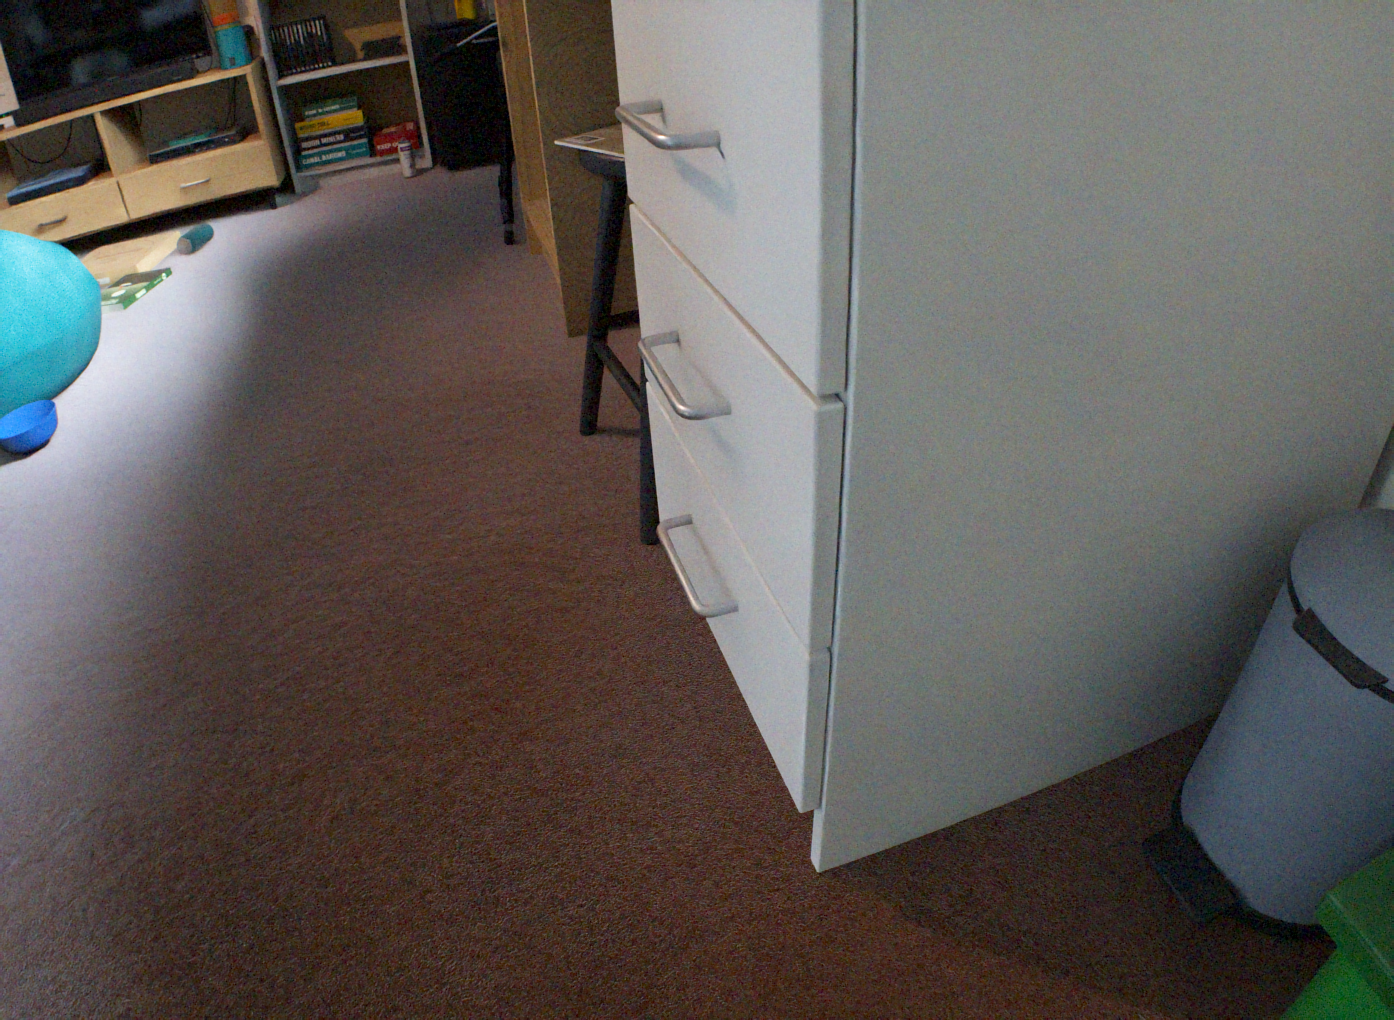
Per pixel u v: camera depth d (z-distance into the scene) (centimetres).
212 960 67.3
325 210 263.3
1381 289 54.2
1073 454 53.0
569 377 152.4
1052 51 36.6
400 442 137.9
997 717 68.3
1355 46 41.0
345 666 97.4
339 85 291.6
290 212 267.2
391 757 86.5
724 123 47.6
